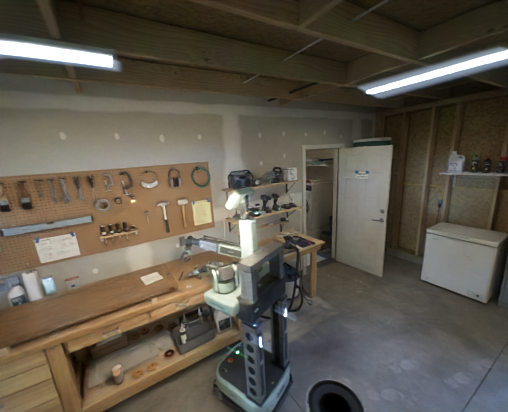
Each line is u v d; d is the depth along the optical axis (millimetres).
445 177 3582
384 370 2149
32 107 1863
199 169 2621
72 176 2044
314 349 2422
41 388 1608
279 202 3352
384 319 2774
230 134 2780
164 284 2068
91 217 2143
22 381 1545
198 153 2618
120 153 2224
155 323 2663
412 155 3915
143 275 2254
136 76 1836
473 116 3204
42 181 1948
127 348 2285
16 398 1542
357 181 3671
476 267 2908
